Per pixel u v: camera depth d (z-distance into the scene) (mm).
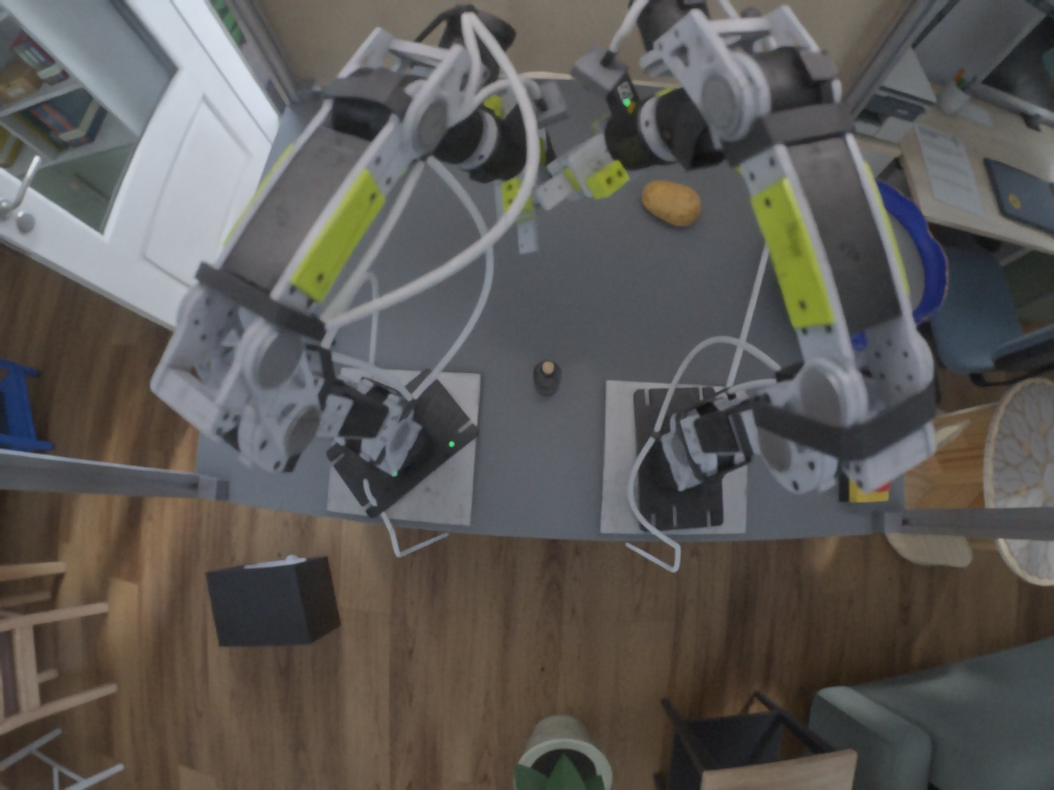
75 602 1470
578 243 785
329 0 668
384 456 558
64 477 417
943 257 542
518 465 711
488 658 1437
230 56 1407
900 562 1445
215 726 1371
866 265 229
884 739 859
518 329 755
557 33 771
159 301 1251
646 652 1427
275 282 259
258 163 1702
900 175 1153
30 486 361
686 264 774
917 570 1433
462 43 323
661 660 1419
